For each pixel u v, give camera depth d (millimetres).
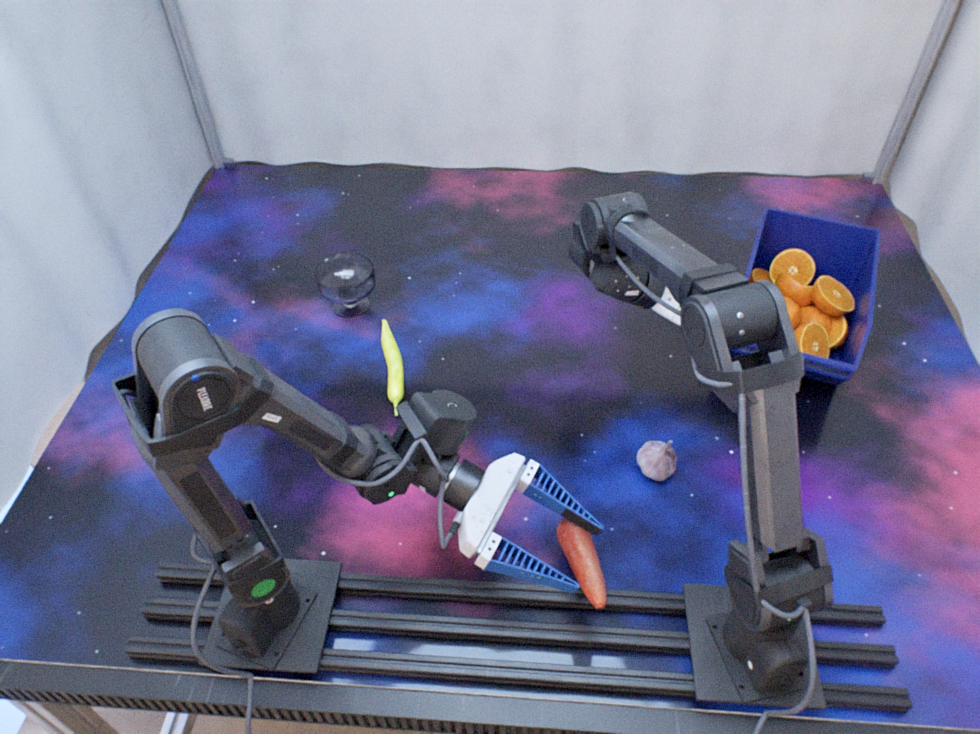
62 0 1118
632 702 832
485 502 853
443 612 911
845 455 1062
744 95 1463
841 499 1011
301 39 1451
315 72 1495
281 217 1503
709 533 979
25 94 1035
